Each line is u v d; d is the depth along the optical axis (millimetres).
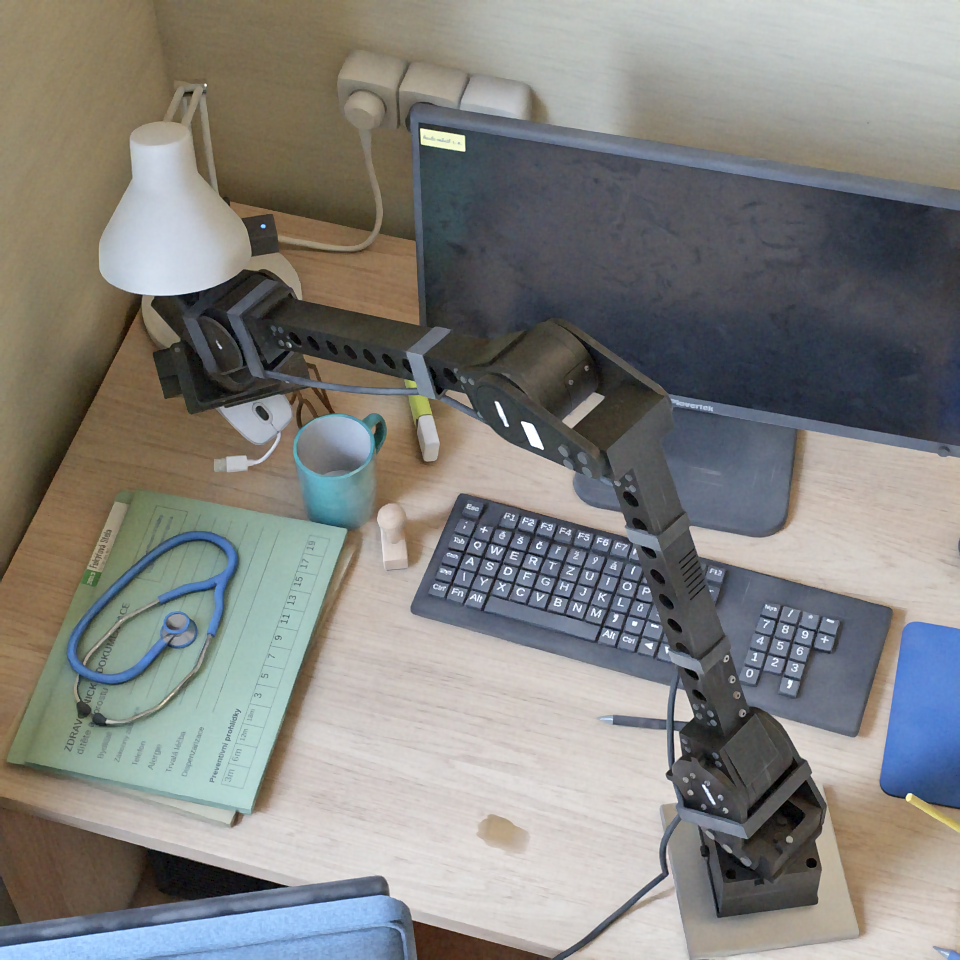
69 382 2421
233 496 2335
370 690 2200
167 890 2755
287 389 2264
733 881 1990
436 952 2853
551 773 2143
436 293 2222
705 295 2134
